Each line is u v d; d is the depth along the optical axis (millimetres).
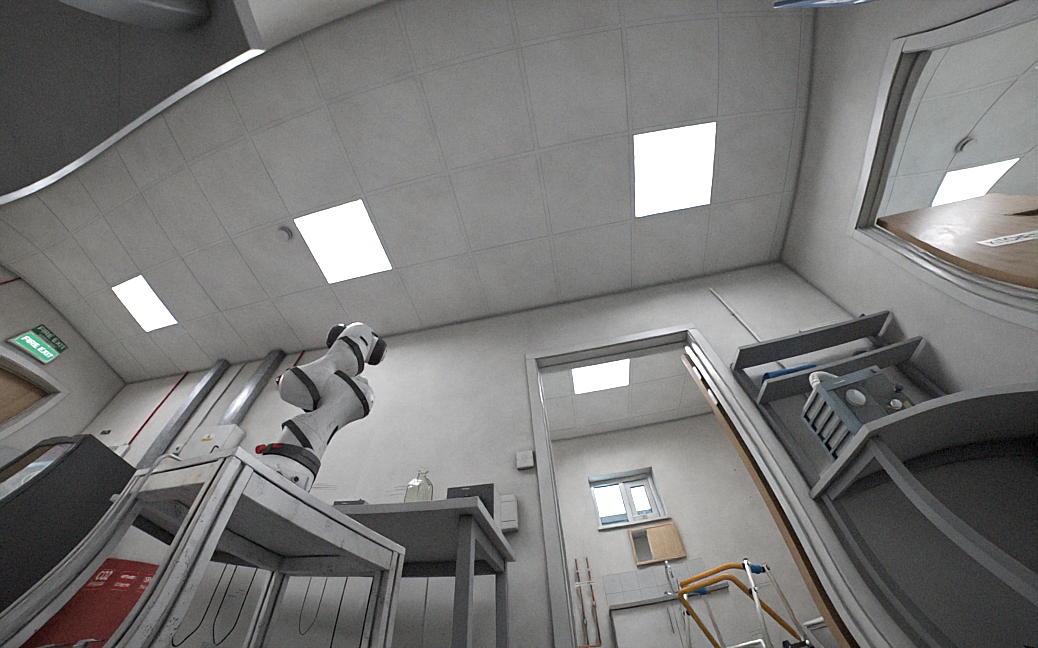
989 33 937
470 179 2072
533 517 1379
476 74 1727
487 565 1134
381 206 2159
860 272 1671
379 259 2388
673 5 1504
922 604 756
